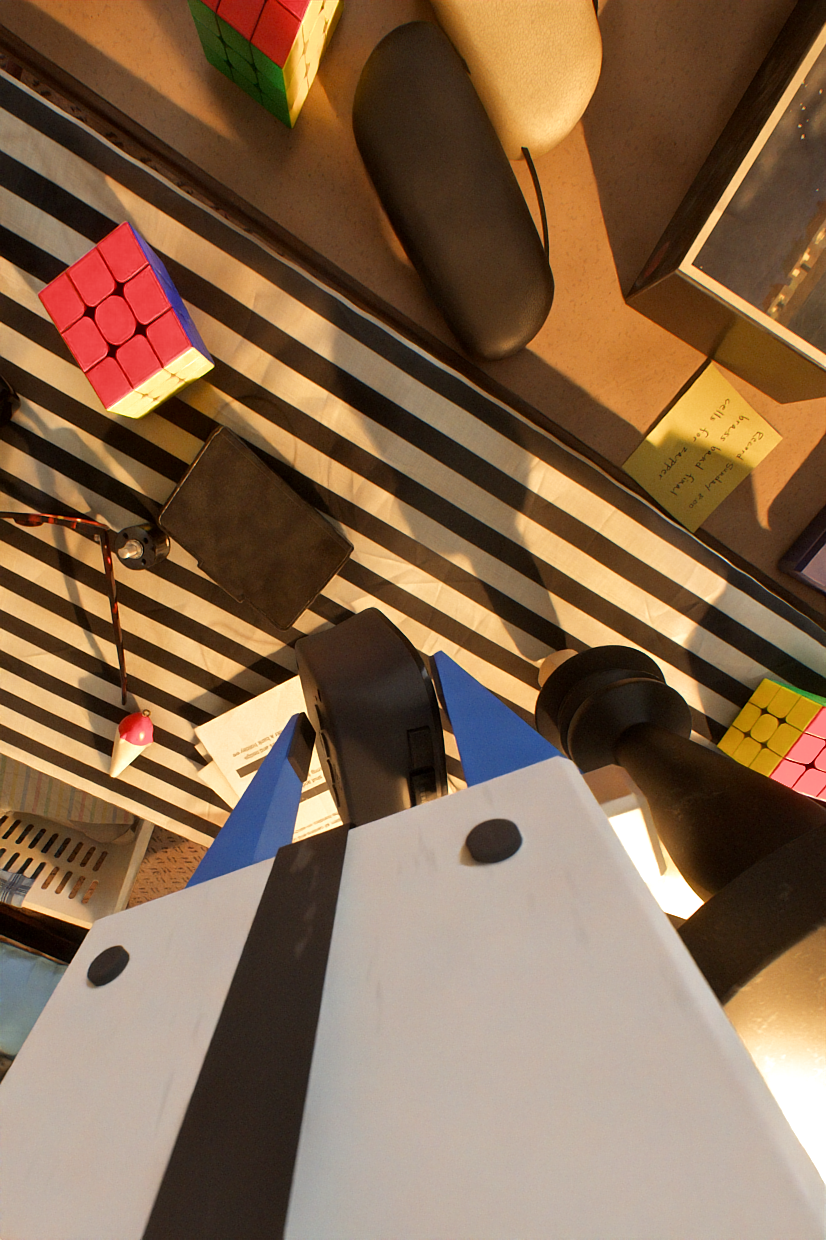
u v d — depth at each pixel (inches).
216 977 2.77
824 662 15.58
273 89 11.95
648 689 11.15
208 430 13.88
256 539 13.86
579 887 2.19
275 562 14.07
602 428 15.36
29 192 12.13
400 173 12.33
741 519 16.13
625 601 15.16
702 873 7.85
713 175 12.10
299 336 12.96
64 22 12.56
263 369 13.27
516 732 4.68
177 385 12.93
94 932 3.73
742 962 4.64
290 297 12.66
